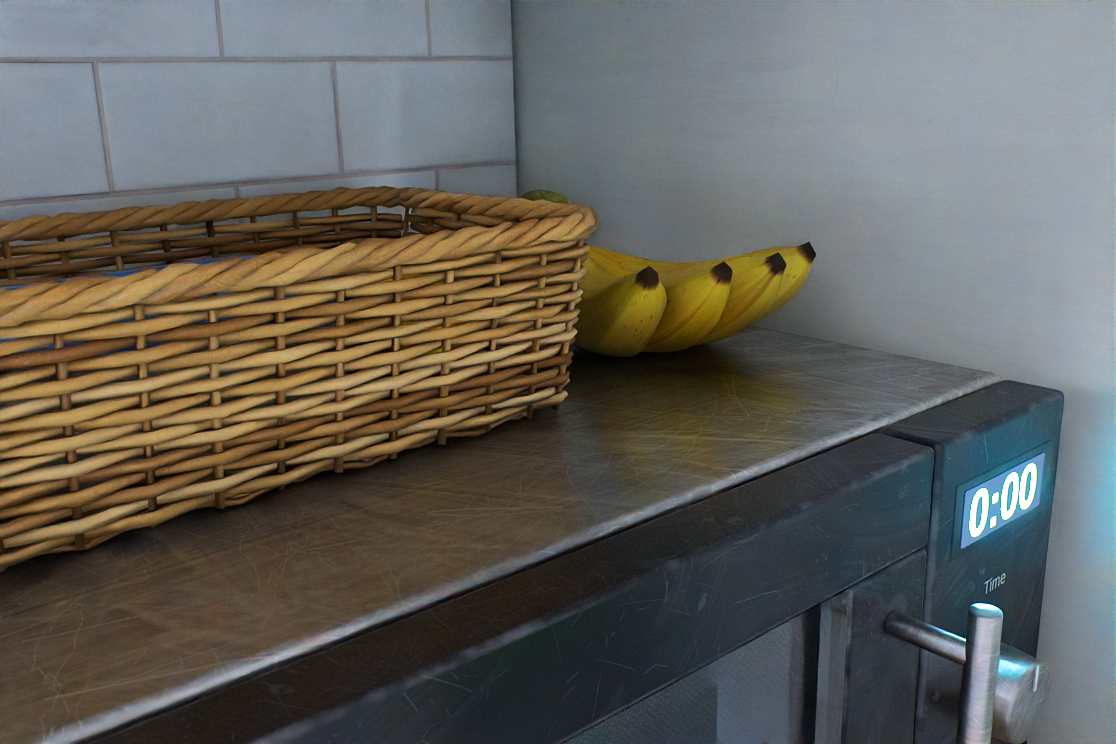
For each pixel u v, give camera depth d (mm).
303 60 665
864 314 586
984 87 510
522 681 287
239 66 639
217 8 624
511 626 284
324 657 271
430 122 735
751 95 617
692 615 331
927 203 544
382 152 714
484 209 498
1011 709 457
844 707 406
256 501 370
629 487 375
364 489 379
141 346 317
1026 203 505
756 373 517
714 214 656
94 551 333
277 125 662
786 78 596
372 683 259
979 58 509
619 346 510
